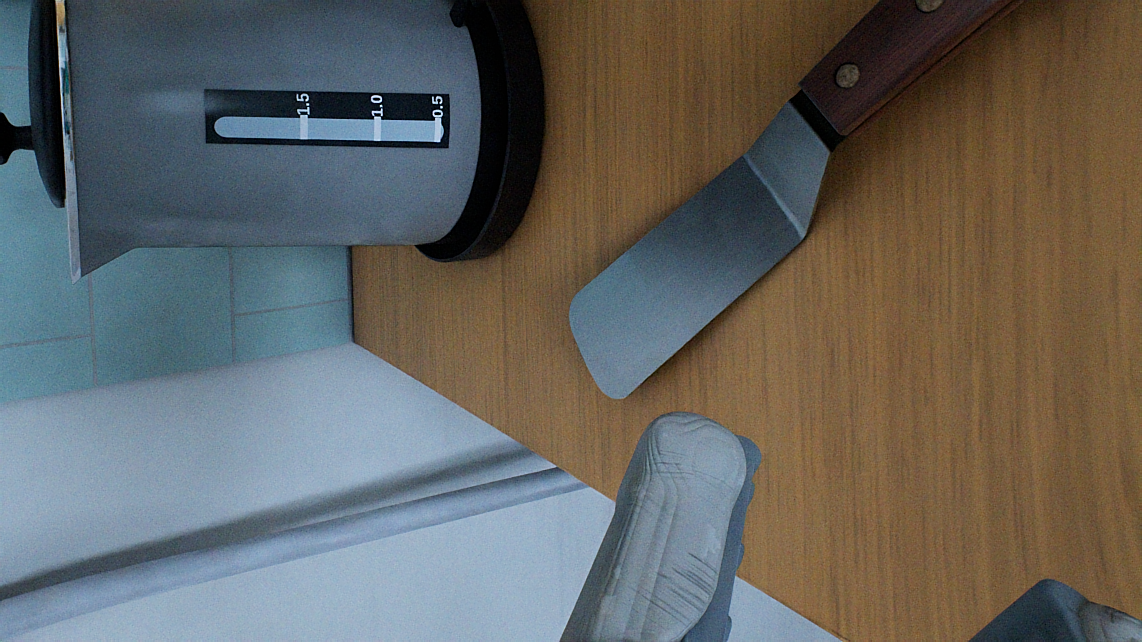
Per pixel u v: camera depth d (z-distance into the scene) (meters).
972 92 0.190
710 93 0.266
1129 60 0.164
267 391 0.607
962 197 0.193
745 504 0.076
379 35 0.333
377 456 0.663
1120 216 0.166
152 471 0.562
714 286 0.262
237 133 0.301
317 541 0.558
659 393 0.297
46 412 0.523
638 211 0.302
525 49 0.354
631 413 0.313
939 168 0.198
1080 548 0.178
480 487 0.623
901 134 0.206
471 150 0.352
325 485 0.637
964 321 0.194
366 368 0.654
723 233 0.259
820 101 0.198
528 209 0.376
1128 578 0.173
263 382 0.605
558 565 0.780
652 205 0.295
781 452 0.247
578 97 0.334
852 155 0.219
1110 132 0.166
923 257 0.203
